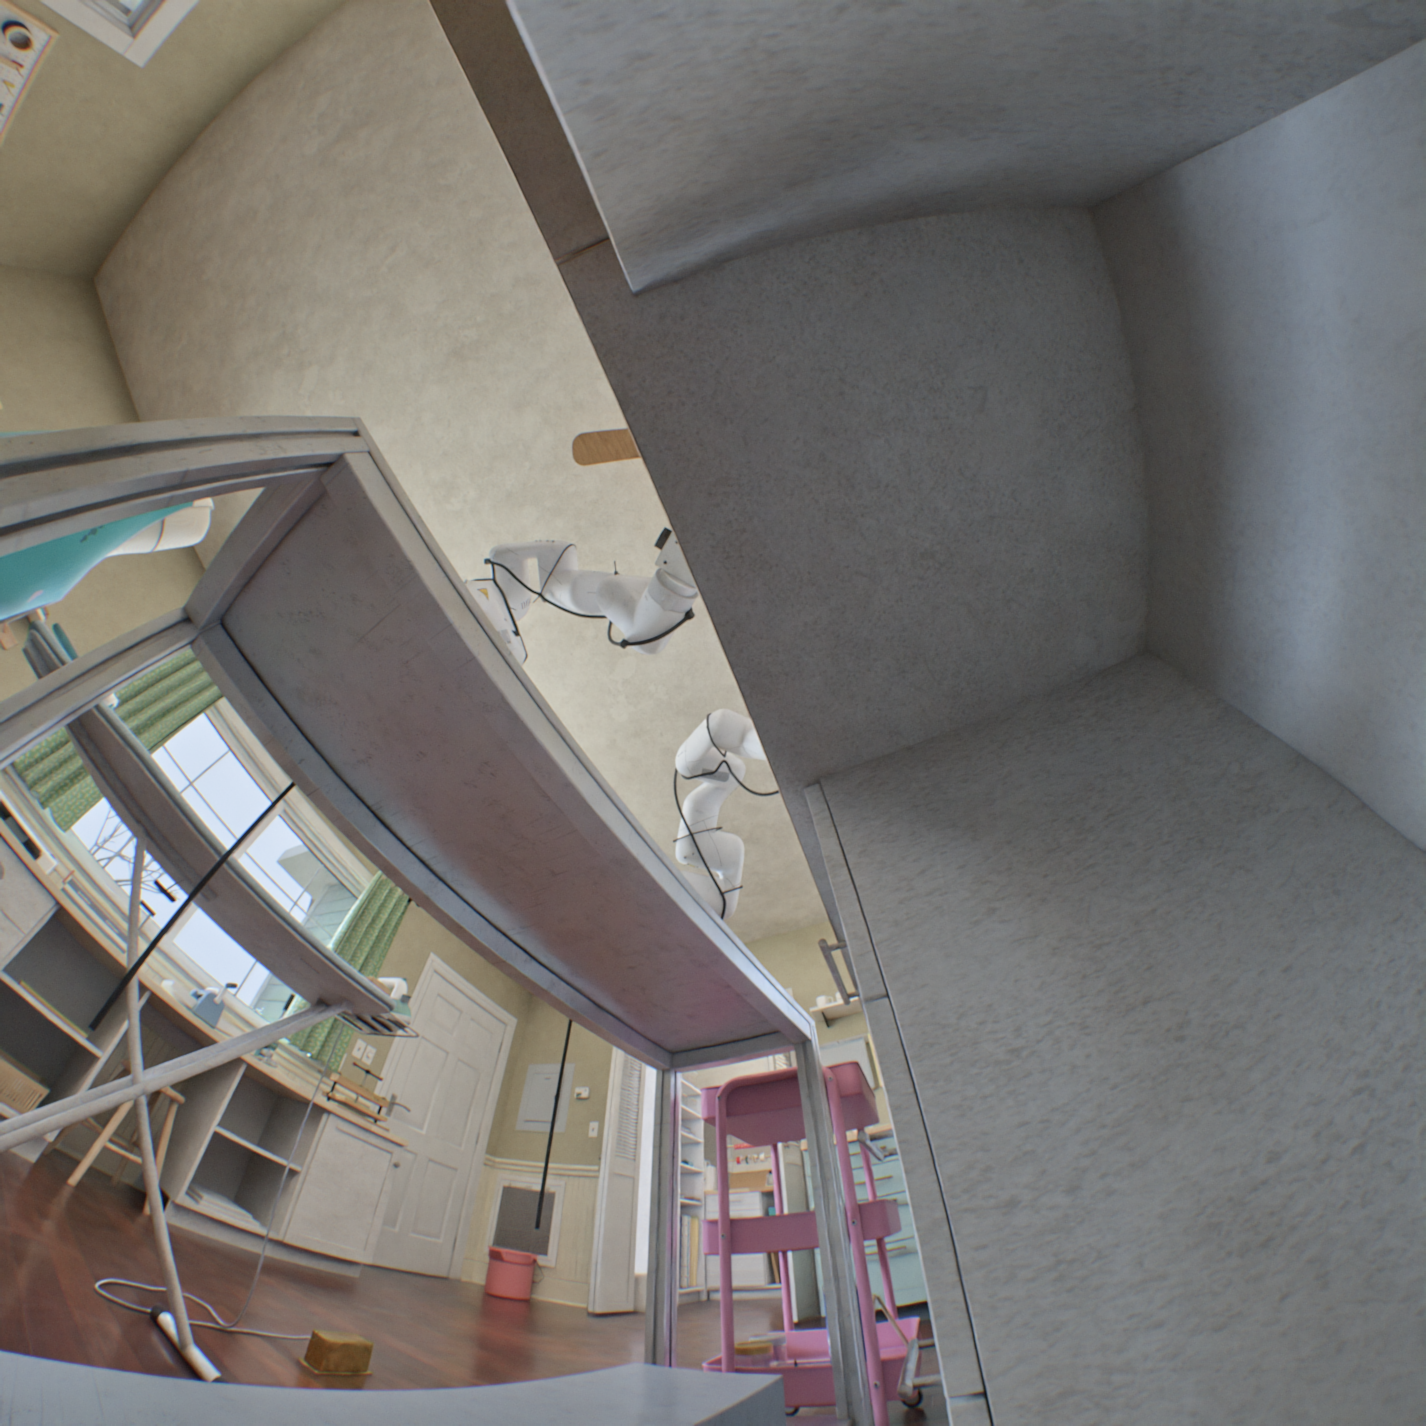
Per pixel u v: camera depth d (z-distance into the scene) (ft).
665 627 2.381
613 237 0.600
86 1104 0.768
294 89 2.346
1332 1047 0.285
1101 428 1.008
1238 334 0.513
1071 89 0.247
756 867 10.011
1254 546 0.743
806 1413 1.114
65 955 2.490
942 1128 0.603
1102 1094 0.508
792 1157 6.350
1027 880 0.950
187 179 2.638
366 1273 3.264
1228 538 0.826
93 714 1.503
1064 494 1.116
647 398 1.034
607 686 7.864
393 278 4.553
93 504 0.383
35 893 1.953
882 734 1.512
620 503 6.447
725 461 1.114
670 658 7.635
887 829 1.280
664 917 1.855
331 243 4.063
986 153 0.464
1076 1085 0.547
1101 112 0.281
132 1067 1.145
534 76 0.555
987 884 0.995
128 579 4.733
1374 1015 0.258
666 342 0.967
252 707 1.367
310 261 4.141
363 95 2.750
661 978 2.327
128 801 1.766
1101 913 0.788
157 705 4.862
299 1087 4.037
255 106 2.303
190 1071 1.410
